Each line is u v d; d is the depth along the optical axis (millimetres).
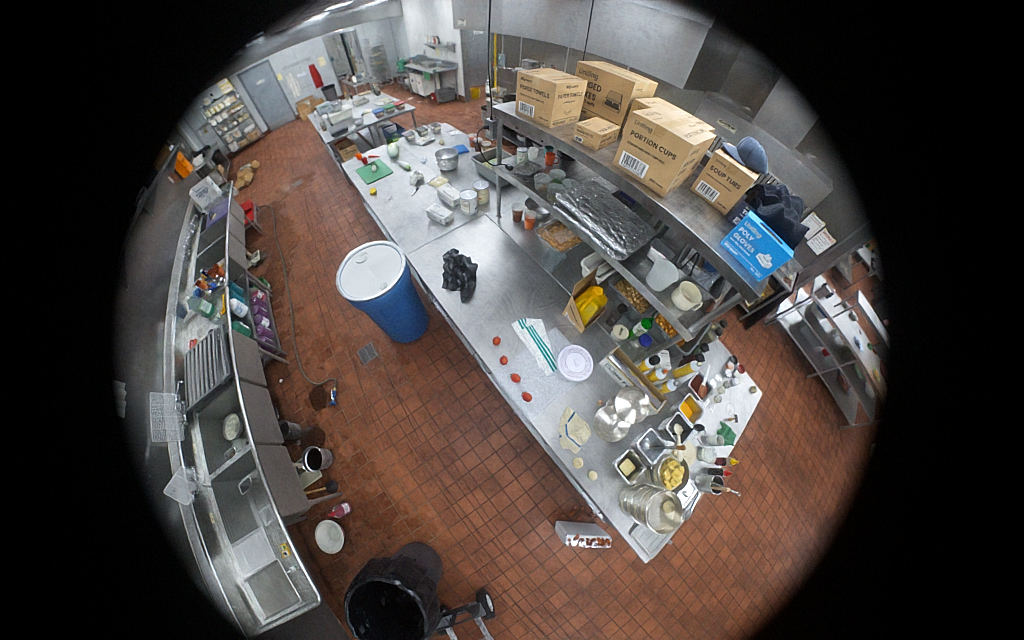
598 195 1303
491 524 1936
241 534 1167
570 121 1147
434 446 2197
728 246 783
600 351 1625
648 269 1264
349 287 1724
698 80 1446
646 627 1486
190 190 2212
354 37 5192
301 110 5236
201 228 2343
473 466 2137
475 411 2336
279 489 1306
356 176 2437
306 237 3268
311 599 979
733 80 1545
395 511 1947
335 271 2984
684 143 684
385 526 1887
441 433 2247
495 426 2285
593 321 1652
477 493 2043
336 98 5764
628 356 1601
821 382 2440
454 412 2328
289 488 1398
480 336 1652
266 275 2984
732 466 2078
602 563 1781
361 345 2576
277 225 3428
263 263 3082
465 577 1738
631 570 1738
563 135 1085
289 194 3795
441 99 5281
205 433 1372
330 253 3116
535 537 1892
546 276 1856
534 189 1508
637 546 1143
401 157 2574
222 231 2490
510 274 1856
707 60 1254
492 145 4274
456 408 2343
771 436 2180
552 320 1709
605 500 1260
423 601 1121
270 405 1734
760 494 1925
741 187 755
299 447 2115
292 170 4192
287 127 5490
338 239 3223
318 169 4108
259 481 1504
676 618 1491
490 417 2317
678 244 1363
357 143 4030
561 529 1739
